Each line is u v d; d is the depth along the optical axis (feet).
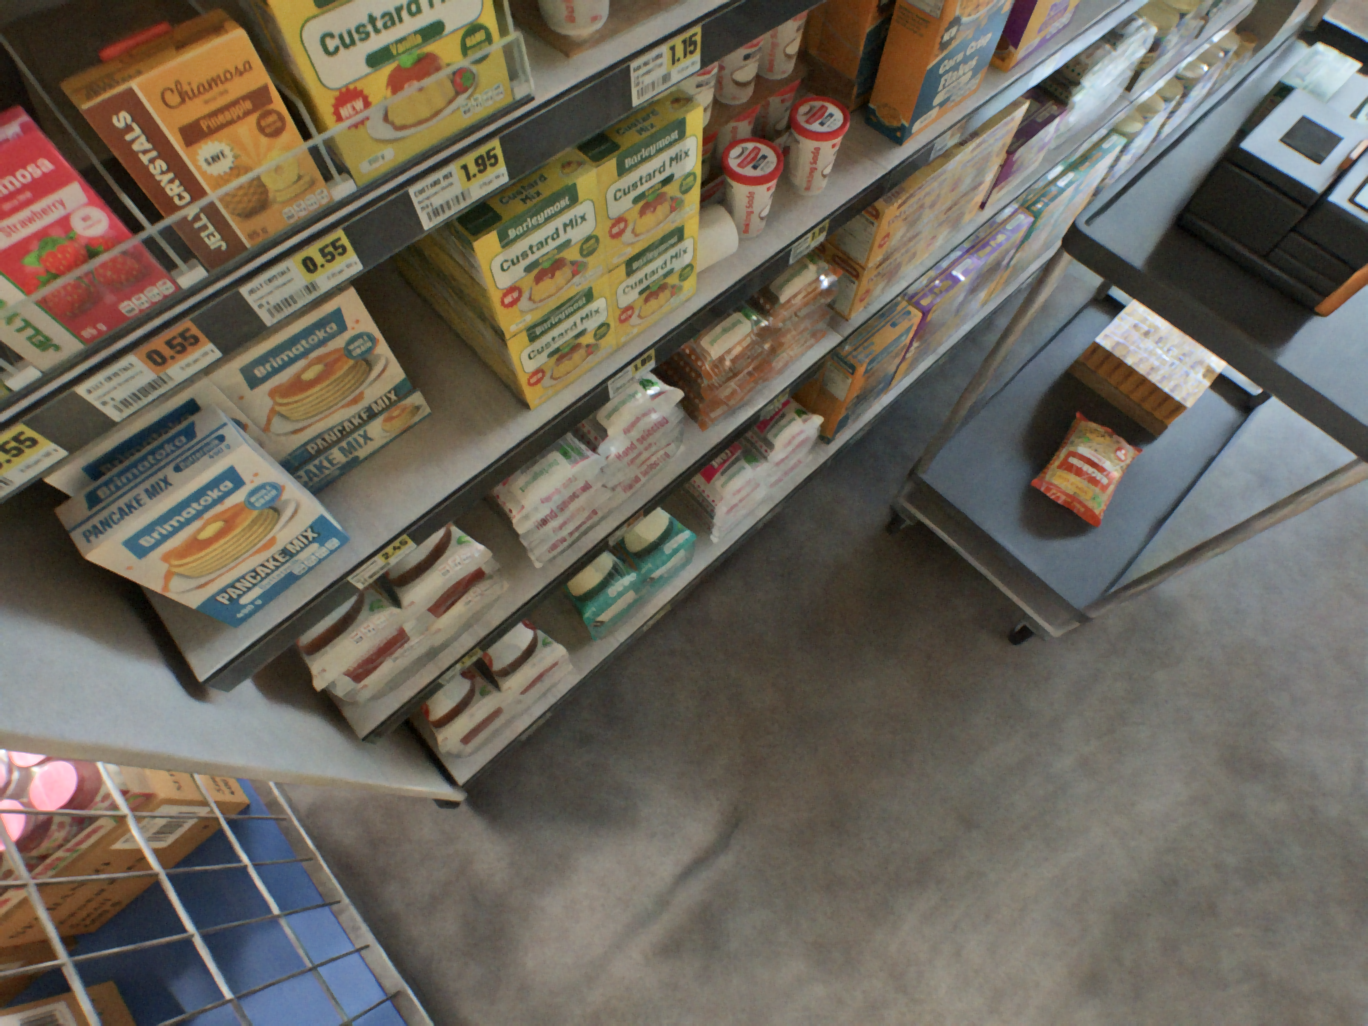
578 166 1.868
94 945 3.527
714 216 2.620
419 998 3.516
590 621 3.963
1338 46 3.316
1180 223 2.701
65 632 1.735
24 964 3.259
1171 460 4.663
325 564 2.235
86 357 1.210
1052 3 3.157
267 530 1.948
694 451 3.700
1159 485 4.582
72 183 1.037
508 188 1.830
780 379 3.900
